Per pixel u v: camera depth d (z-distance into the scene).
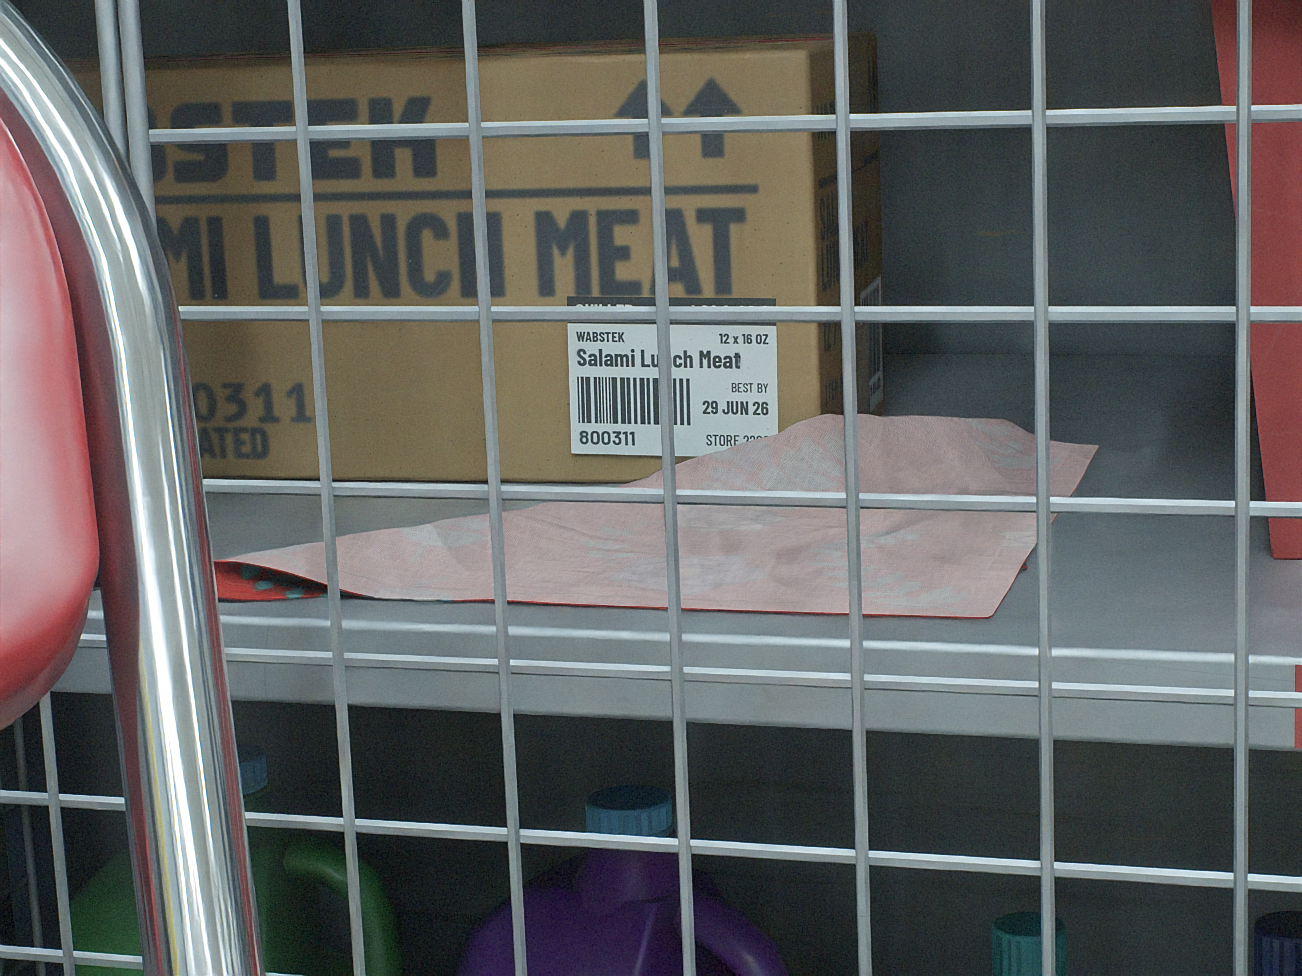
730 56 1.032
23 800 0.791
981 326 1.384
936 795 1.445
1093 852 1.425
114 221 0.452
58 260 0.440
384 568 0.922
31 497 0.425
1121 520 0.977
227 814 0.427
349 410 1.101
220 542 1.004
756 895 1.488
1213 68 1.322
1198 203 1.338
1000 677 0.815
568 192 1.058
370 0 1.445
